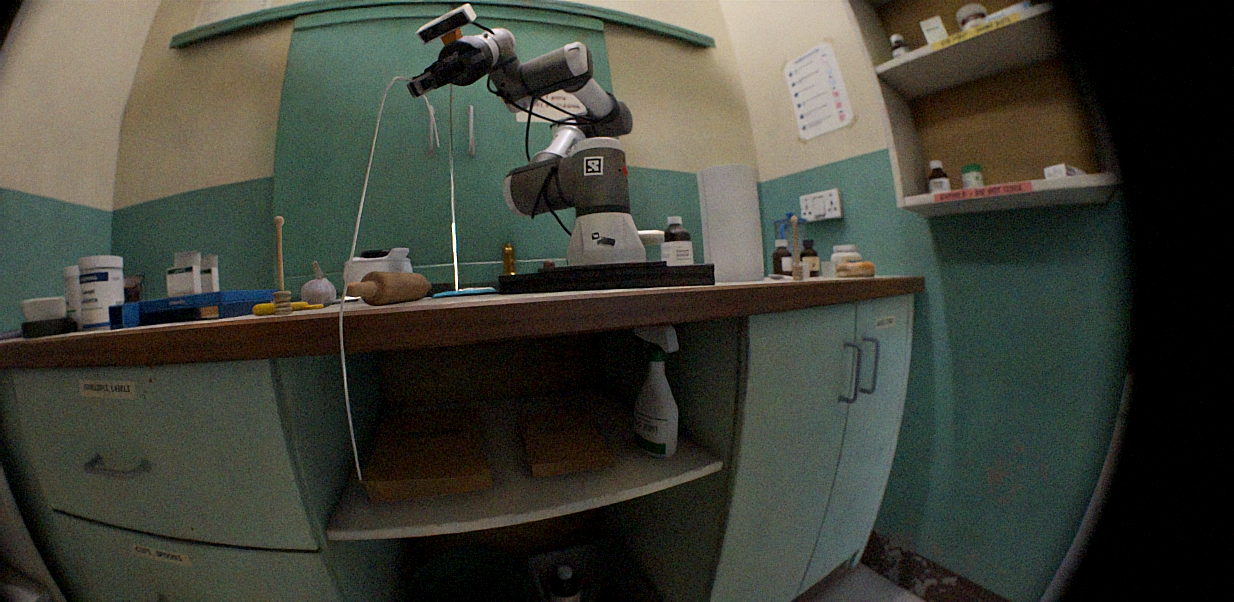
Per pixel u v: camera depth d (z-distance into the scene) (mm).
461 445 564
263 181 753
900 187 485
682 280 465
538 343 939
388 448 550
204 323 272
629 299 368
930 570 439
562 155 622
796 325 477
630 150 980
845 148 747
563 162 552
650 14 974
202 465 296
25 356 184
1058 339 232
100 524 244
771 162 1040
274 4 692
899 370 601
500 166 863
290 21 715
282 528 323
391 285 400
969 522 378
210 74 670
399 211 814
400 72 783
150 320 350
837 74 694
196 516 292
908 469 592
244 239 752
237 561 307
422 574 649
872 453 594
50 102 296
